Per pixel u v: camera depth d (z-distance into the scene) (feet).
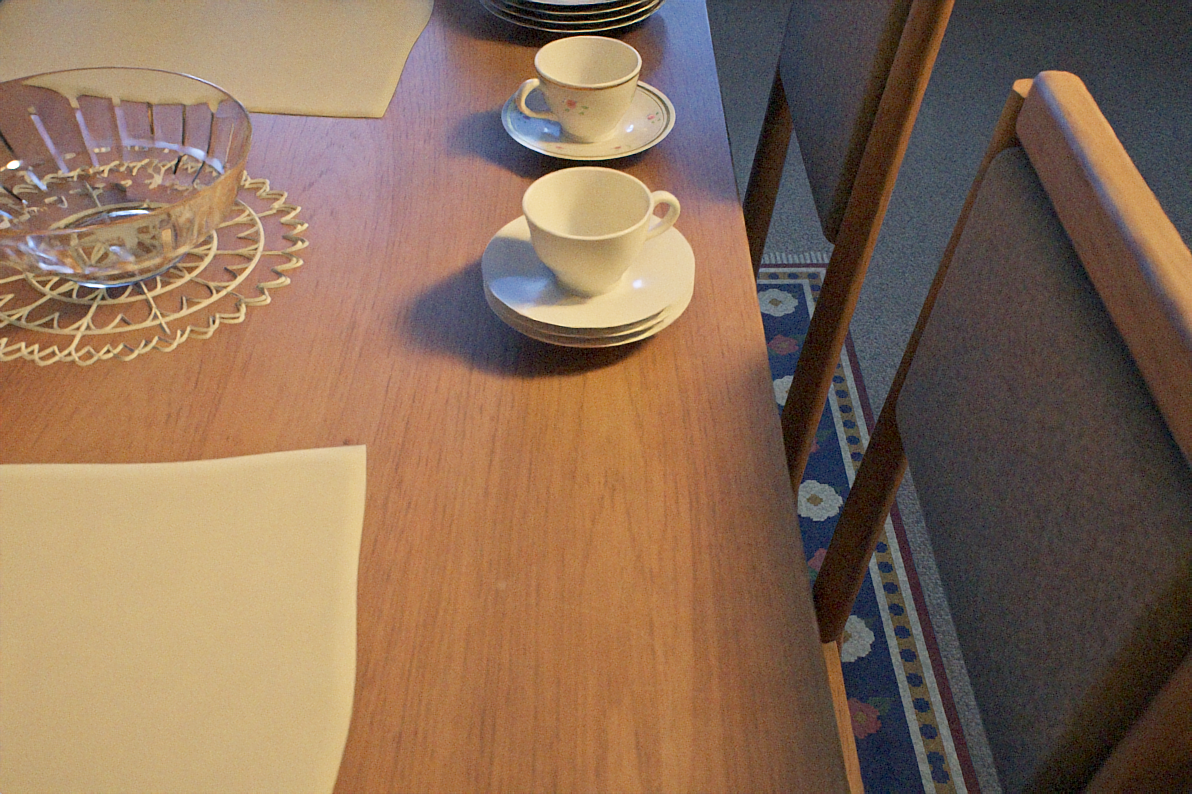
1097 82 8.759
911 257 7.112
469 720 1.824
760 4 9.792
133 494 2.170
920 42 2.676
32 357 2.453
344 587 2.011
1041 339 1.922
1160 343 1.637
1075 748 1.746
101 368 2.435
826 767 1.774
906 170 7.862
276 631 1.943
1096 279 1.830
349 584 2.016
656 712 1.837
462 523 2.125
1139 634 1.583
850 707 4.725
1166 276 1.671
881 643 4.957
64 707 1.844
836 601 3.167
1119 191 1.834
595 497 2.177
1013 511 1.972
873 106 2.887
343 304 2.609
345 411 2.346
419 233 2.823
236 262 2.719
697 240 2.818
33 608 1.982
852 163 2.999
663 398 2.388
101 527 2.111
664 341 2.527
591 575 2.038
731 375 2.445
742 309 2.615
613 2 3.615
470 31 3.644
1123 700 1.645
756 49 9.186
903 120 2.798
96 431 2.297
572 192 2.558
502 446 2.276
